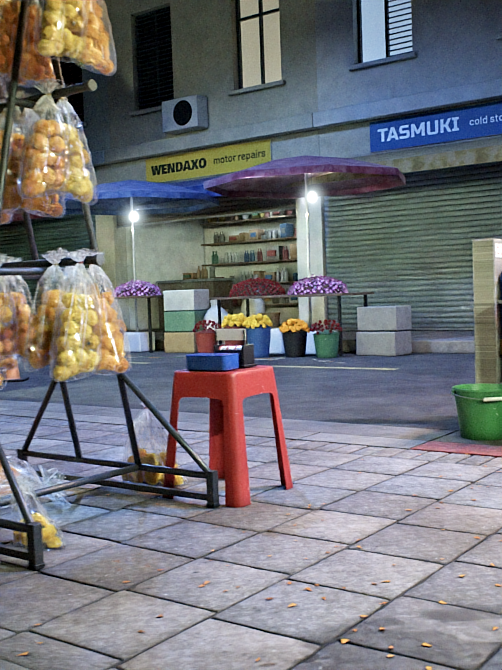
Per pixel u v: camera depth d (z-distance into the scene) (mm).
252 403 5638
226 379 2938
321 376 7278
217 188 10884
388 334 9211
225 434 2933
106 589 2139
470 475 3262
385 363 8336
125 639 1810
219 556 2366
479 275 4383
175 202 13000
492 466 3417
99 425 4927
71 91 2646
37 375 8393
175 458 3056
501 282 4366
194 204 12896
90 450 4106
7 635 1855
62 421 5133
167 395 6275
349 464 3552
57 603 2041
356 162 9784
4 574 2272
